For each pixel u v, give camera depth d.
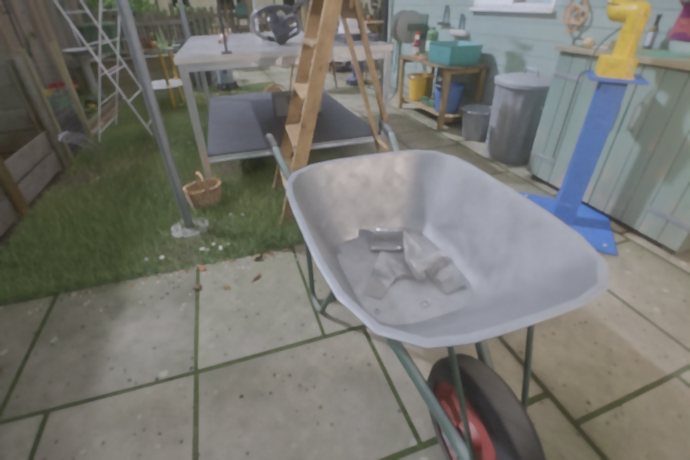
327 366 1.143
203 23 6.947
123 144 3.020
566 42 2.296
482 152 2.726
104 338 1.249
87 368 1.143
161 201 2.065
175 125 3.515
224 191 2.149
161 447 0.931
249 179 2.343
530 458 0.616
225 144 2.302
